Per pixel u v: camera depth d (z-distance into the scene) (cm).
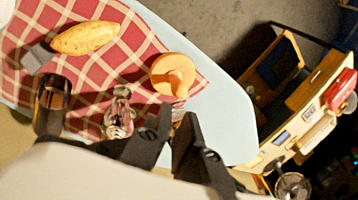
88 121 34.8
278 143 82.9
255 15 114.8
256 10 112.3
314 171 416.6
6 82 23.5
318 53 153.9
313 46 145.9
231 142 52.4
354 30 144.4
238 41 126.3
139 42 27.1
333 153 414.7
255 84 129.2
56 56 24.6
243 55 135.4
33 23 19.8
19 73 23.7
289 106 79.7
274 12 115.4
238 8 109.3
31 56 18.5
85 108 32.5
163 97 35.4
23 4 17.2
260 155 88.7
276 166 101.5
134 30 25.8
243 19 115.4
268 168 103.0
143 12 24.5
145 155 5.6
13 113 30.5
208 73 34.3
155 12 100.9
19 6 17.1
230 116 44.2
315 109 72.6
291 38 109.1
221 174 6.3
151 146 6.3
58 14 20.6
